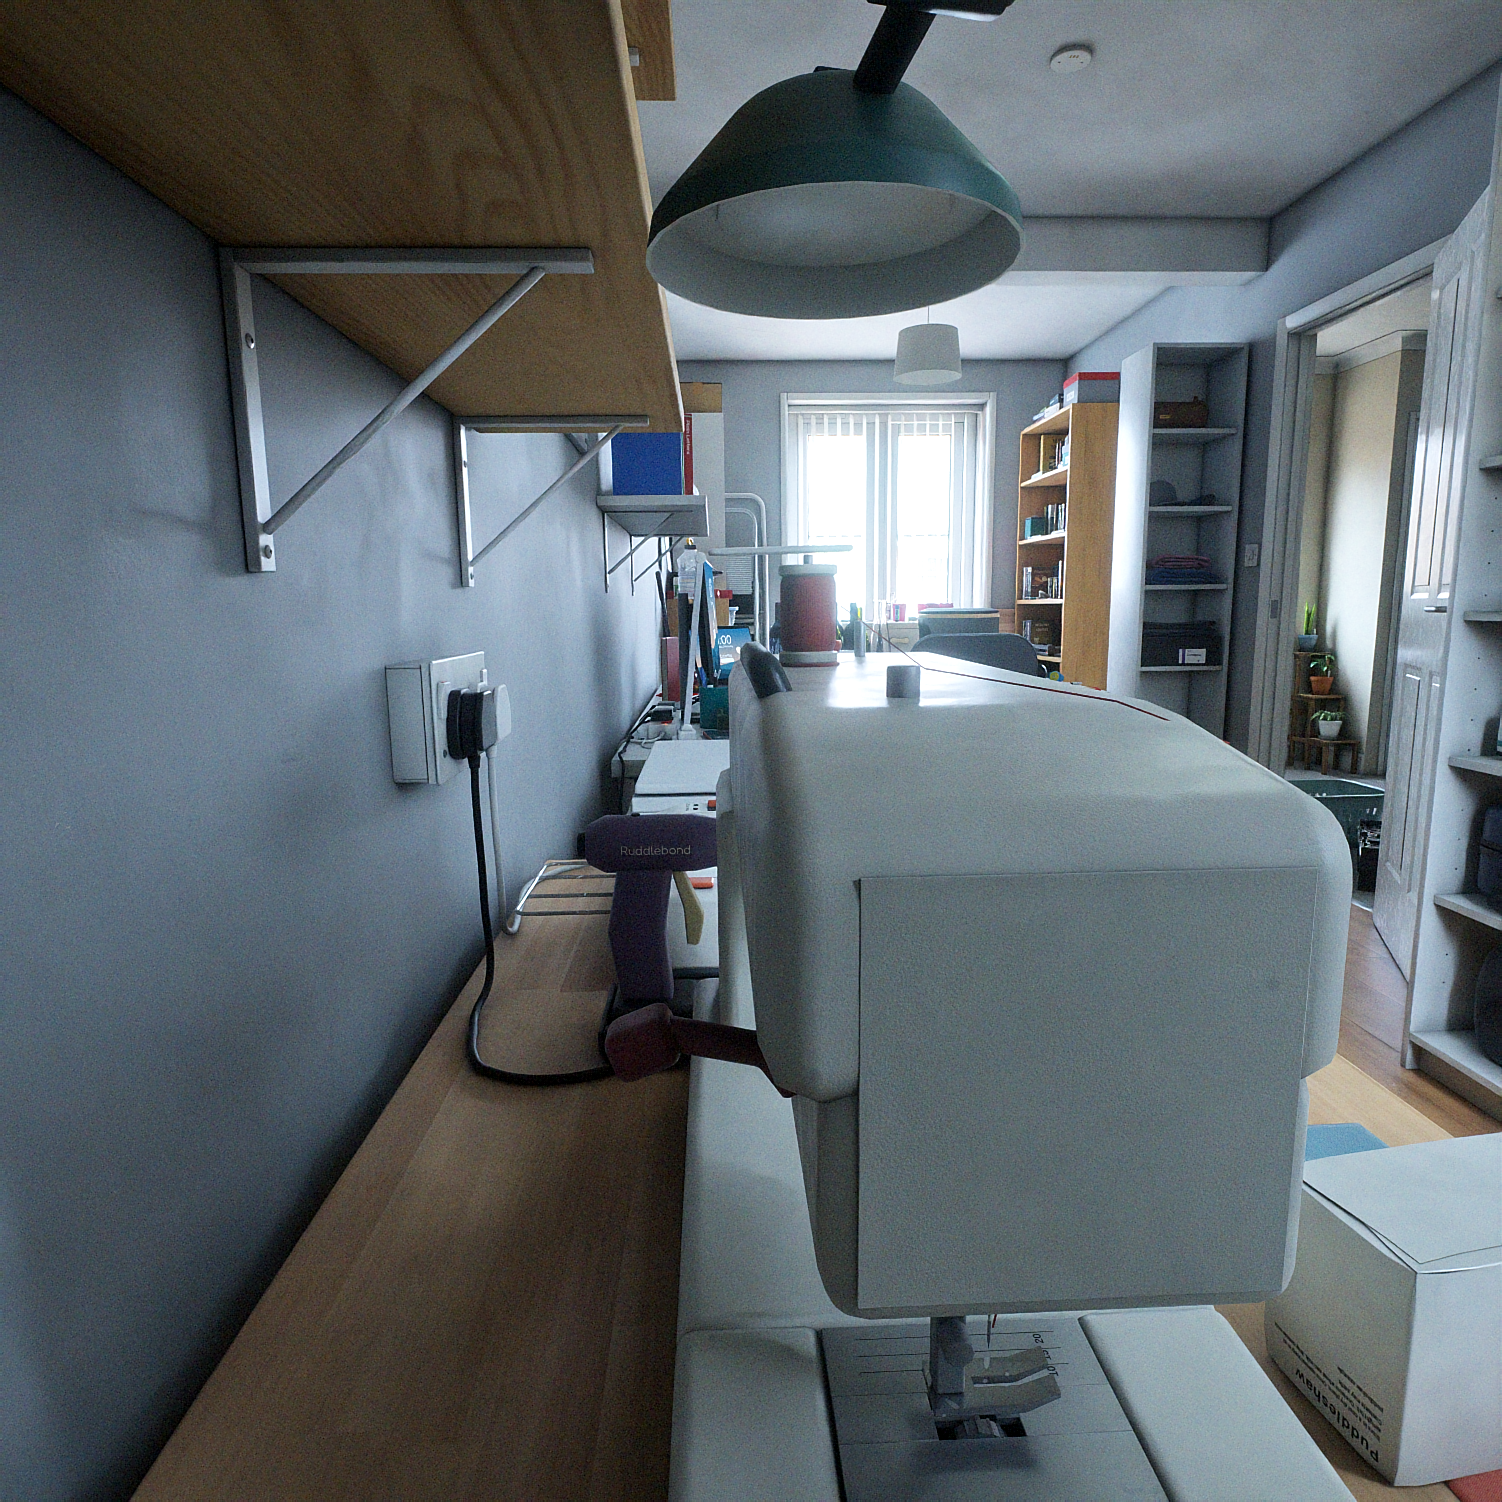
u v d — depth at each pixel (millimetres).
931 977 178
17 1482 302
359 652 609
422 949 726
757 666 290
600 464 1956
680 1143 512
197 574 419
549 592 1319
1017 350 5354
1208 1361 268
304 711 526
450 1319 387
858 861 176
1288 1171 188
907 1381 262
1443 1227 316
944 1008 179
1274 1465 235
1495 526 1886
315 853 536
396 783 674
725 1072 437
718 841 443
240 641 456
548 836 1276
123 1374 357
